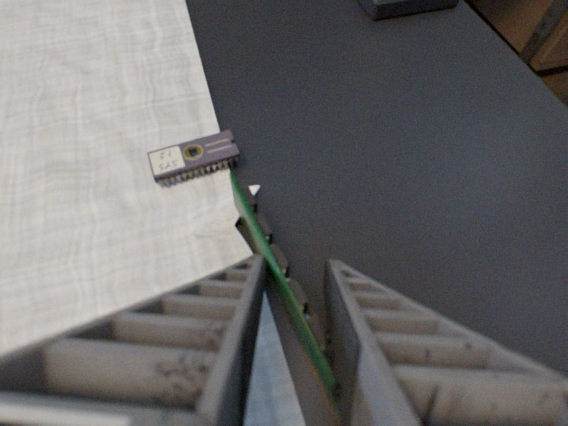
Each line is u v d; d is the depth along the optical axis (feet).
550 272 0.452
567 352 0.404
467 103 0.600
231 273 0.340
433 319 0.260
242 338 0.222
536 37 3.951
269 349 0.398
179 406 0.190
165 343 0.226
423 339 0.226
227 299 0.269
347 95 0.603
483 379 0.184
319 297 0.432
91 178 0.506
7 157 0.522
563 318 0.423
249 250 0.455
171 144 0.539
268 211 0.489
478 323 0.419
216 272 0.334
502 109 0.595
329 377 0.315
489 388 0.182
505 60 0.658
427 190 0.511
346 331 0.255
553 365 0.397
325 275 0.405
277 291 0.410
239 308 0.253
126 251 0.452
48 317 0.410
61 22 0.686
